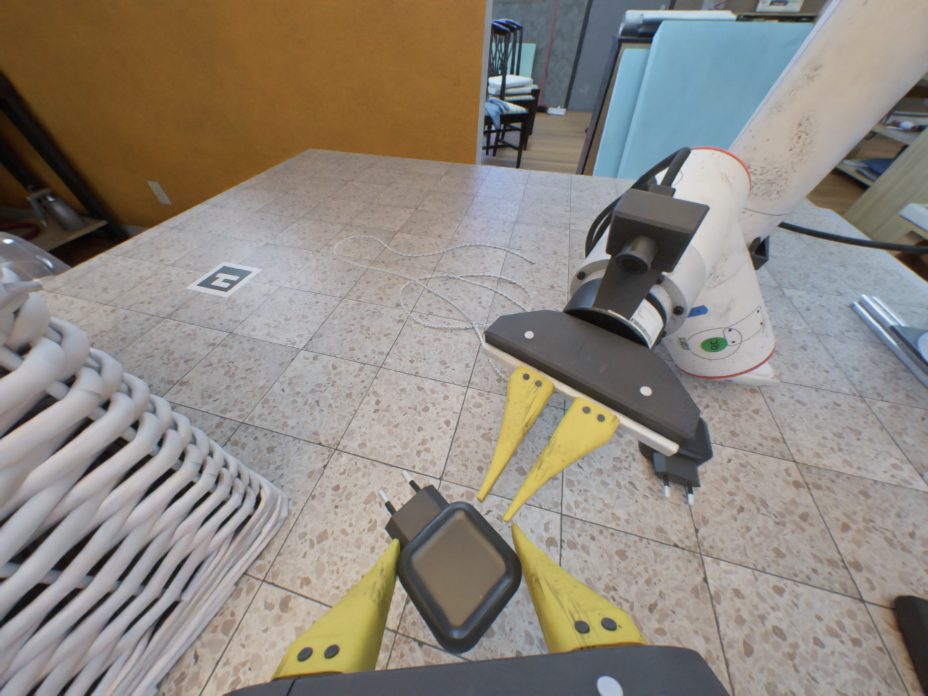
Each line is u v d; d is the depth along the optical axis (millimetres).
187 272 494
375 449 297
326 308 436
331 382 350
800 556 240
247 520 229
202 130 1360
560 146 3508
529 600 221
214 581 207
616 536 249
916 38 192
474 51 958
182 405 328
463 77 1009
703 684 73
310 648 99
